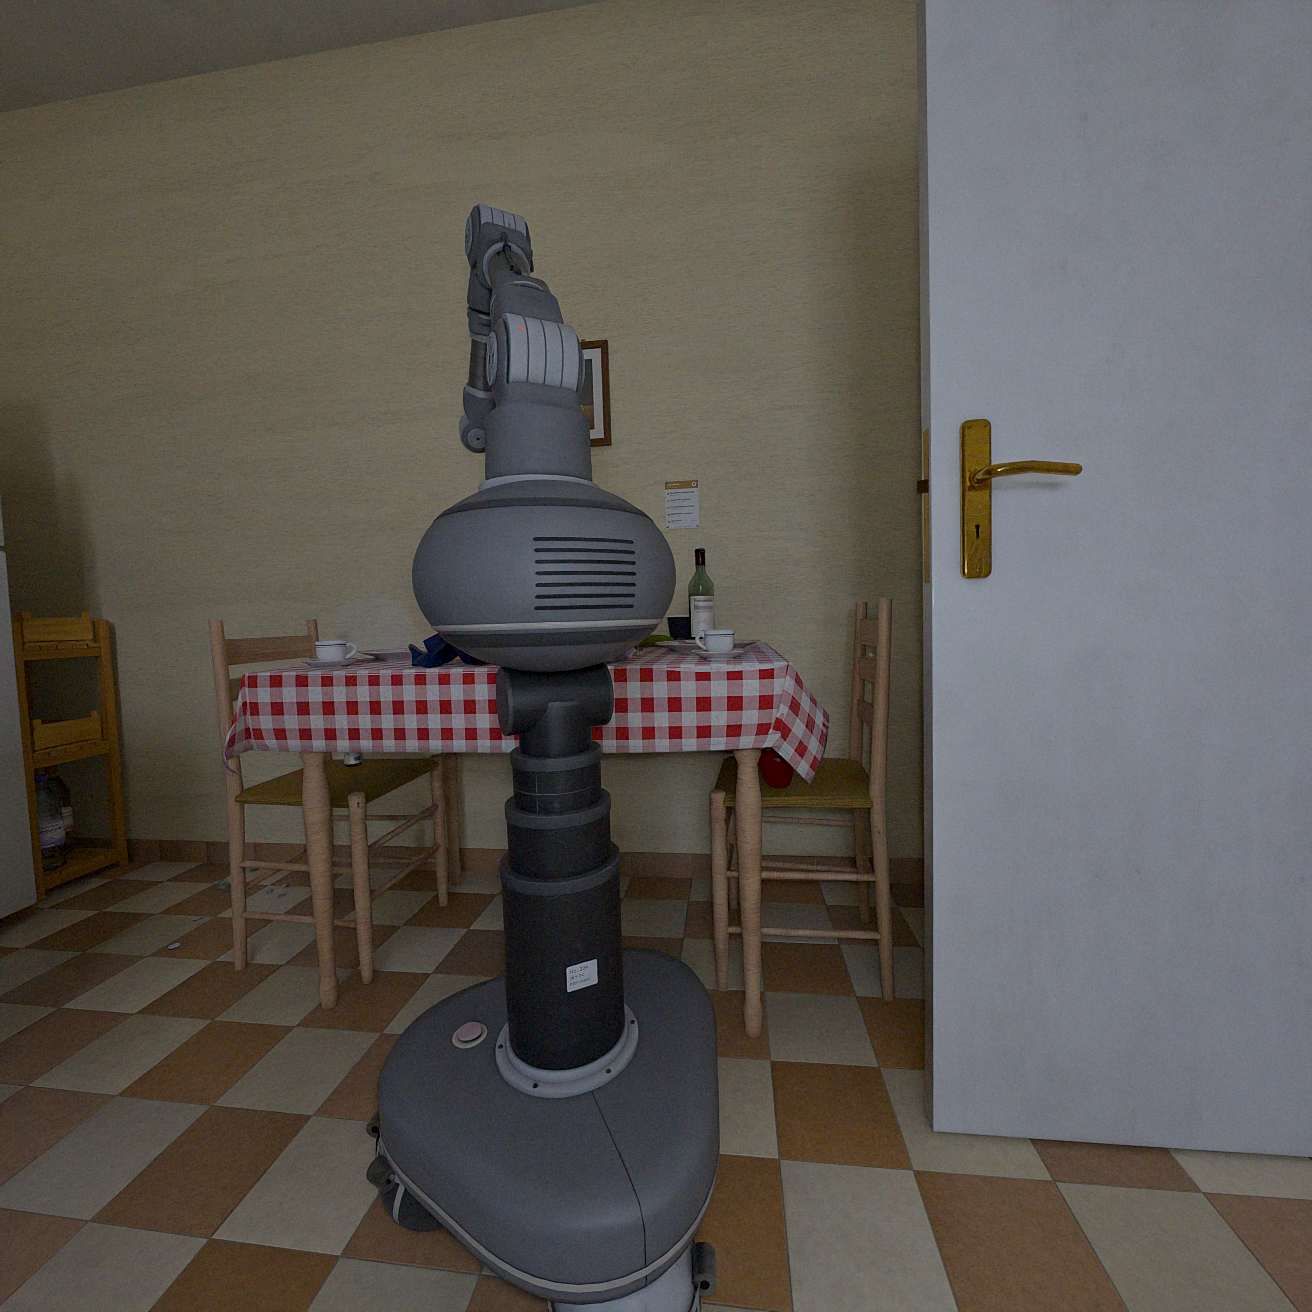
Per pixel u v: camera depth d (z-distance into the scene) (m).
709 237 1.729
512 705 0.701
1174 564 0.817
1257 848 0.824
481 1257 0.590
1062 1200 0.800
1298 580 0.798
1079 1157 0.863
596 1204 0.569
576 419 0.737
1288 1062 0.834
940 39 0.818
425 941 1.517
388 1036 1.168
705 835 1.833
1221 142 0.780
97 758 2.110
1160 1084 0.859
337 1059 1.108
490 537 0.599
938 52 0.819
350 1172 0.876
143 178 1.956
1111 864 0.851
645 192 1.745
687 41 1.705
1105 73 0.793
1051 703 0.849
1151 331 0.804
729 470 1.760
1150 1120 0.864
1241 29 0.769
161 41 1.794
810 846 1.793
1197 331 0.797
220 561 1.999
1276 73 0.767
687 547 1.789
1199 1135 0.856
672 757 1.833
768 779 1.301
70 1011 1.267
